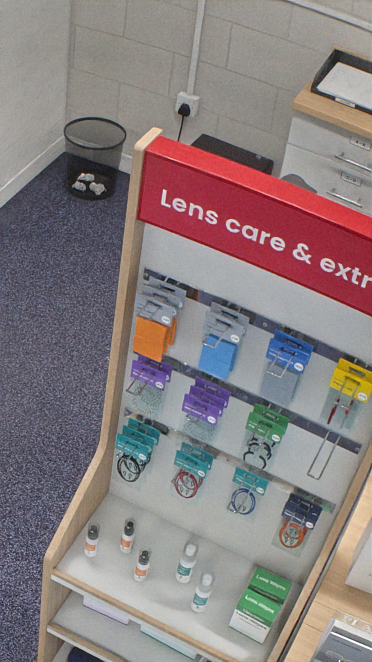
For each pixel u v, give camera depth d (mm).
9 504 2958
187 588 2095
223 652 2002
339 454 1762
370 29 2912
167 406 1929
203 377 1810
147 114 3770
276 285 1564
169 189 1488
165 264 1663
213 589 2095
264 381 1663
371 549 1832
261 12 3124
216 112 3587
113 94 3779
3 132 3590
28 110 3678
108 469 2153
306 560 2036
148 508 2209
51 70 3674
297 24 3083
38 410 3190
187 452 1954
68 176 3876
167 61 3518
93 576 2106
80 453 3087
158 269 1680
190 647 2017
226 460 1941
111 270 3635
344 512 1800
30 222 3803
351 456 1748
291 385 1634
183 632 2029
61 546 2083
